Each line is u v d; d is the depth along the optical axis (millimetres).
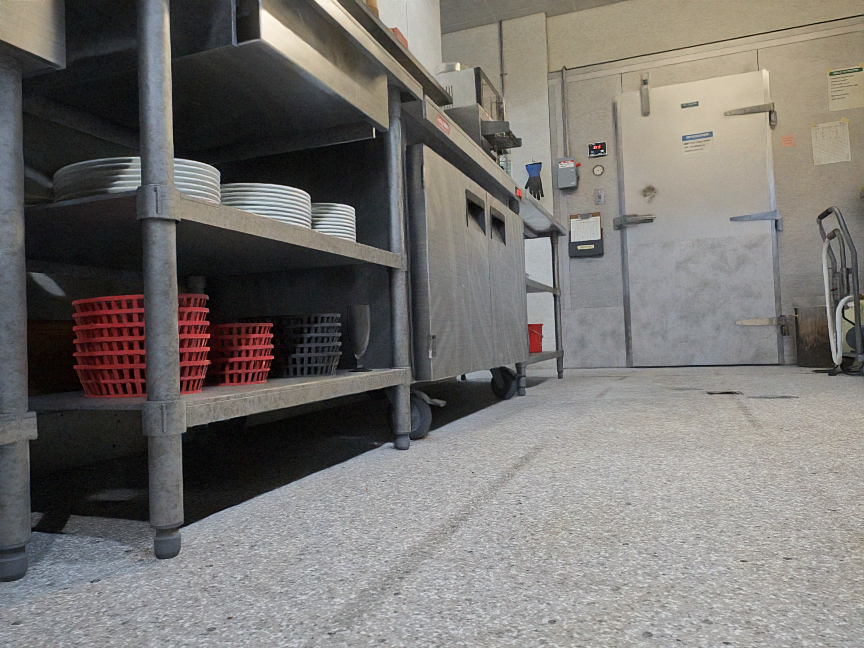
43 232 1054
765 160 4326
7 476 753
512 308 2495
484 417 2129
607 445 1512
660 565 727
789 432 1595
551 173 4936
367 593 679
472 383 3731
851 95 4232
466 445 1589
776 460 1269
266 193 1183
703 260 4453
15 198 772
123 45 1052
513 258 2553
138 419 1680
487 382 3765
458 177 1907
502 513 966
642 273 4597
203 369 990
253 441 1793
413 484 1183
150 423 808
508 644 554
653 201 4578
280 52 1022
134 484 1278
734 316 4379
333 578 726
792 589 647
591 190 4826
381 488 1161
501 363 2291
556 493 1074
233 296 1838
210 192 1015
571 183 4806
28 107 1215
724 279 4404
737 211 4383
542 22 4977
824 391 2532
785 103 4370
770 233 4307
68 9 1098
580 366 4836
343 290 1710
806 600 620
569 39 4999
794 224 4341
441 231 1737
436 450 1534
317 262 1583
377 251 1431
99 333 964
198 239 1181
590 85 4839
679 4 4715
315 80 1134
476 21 5079
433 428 1914
